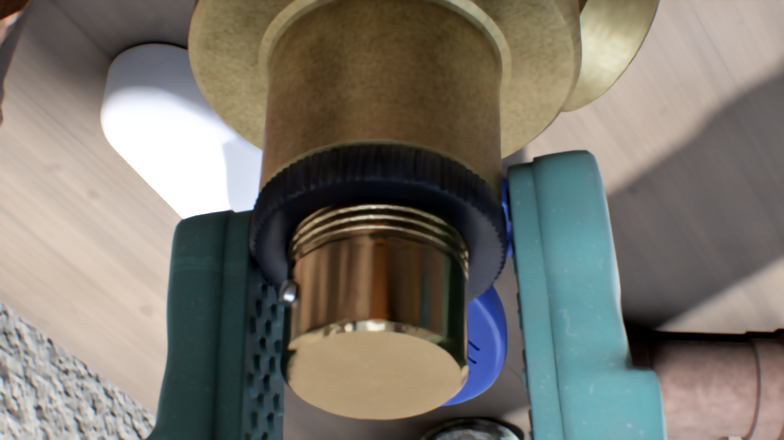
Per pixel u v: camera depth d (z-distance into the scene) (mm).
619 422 154
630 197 325
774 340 364
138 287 360
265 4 188
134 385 399
